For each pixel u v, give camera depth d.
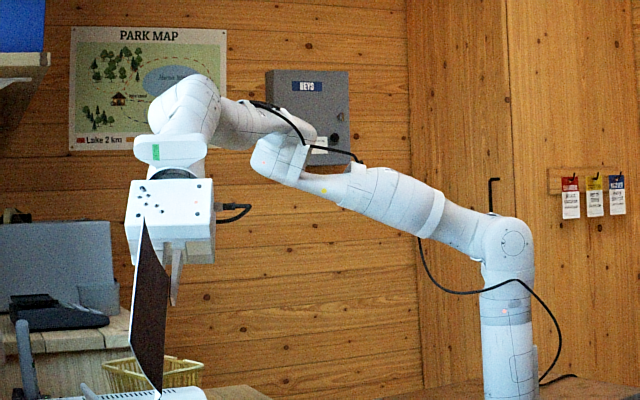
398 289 3.232
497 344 1.468
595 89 3.034
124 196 2.587
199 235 0.875
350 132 3.137
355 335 3.106
